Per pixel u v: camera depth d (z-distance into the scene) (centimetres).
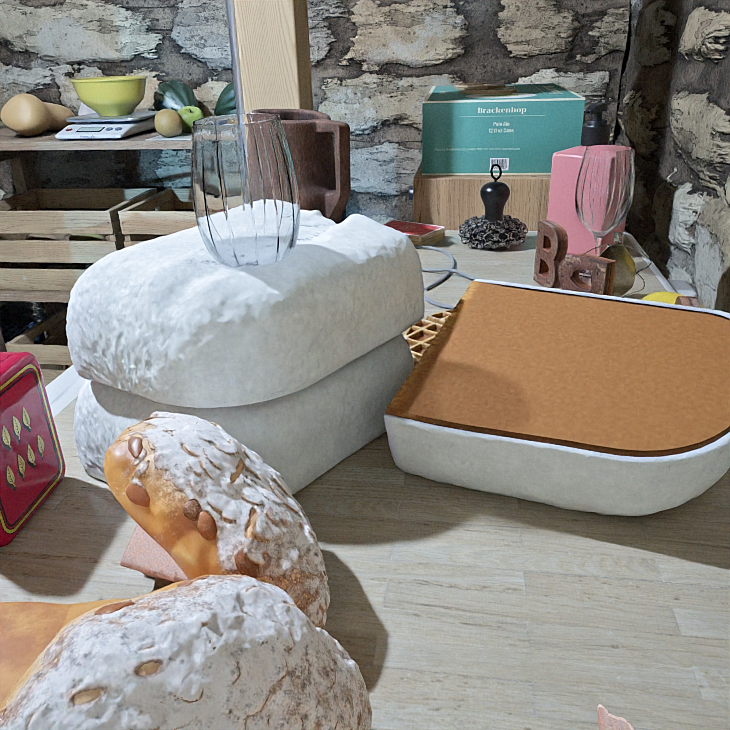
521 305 49.1
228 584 24.4
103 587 36.9
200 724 20.8
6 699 20.9
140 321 39.5
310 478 44.6
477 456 40.4
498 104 116.3
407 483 44.7
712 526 40.0
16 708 20.0
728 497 42.4
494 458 40.0
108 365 41.6
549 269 76.4
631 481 37.4
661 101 149.2
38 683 20.3
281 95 103.0
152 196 194.7
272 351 39.4
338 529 40.7
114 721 19.8
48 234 196.1
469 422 40.1
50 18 198.6
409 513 41.9
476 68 189.6
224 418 41.1
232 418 41.1
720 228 107.8
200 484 30.7
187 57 198.2
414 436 41.4
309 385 41.7
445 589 36.0
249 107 104.4
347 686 25.4
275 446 41.9
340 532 40.4
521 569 37.2
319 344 41.6
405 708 29.7
